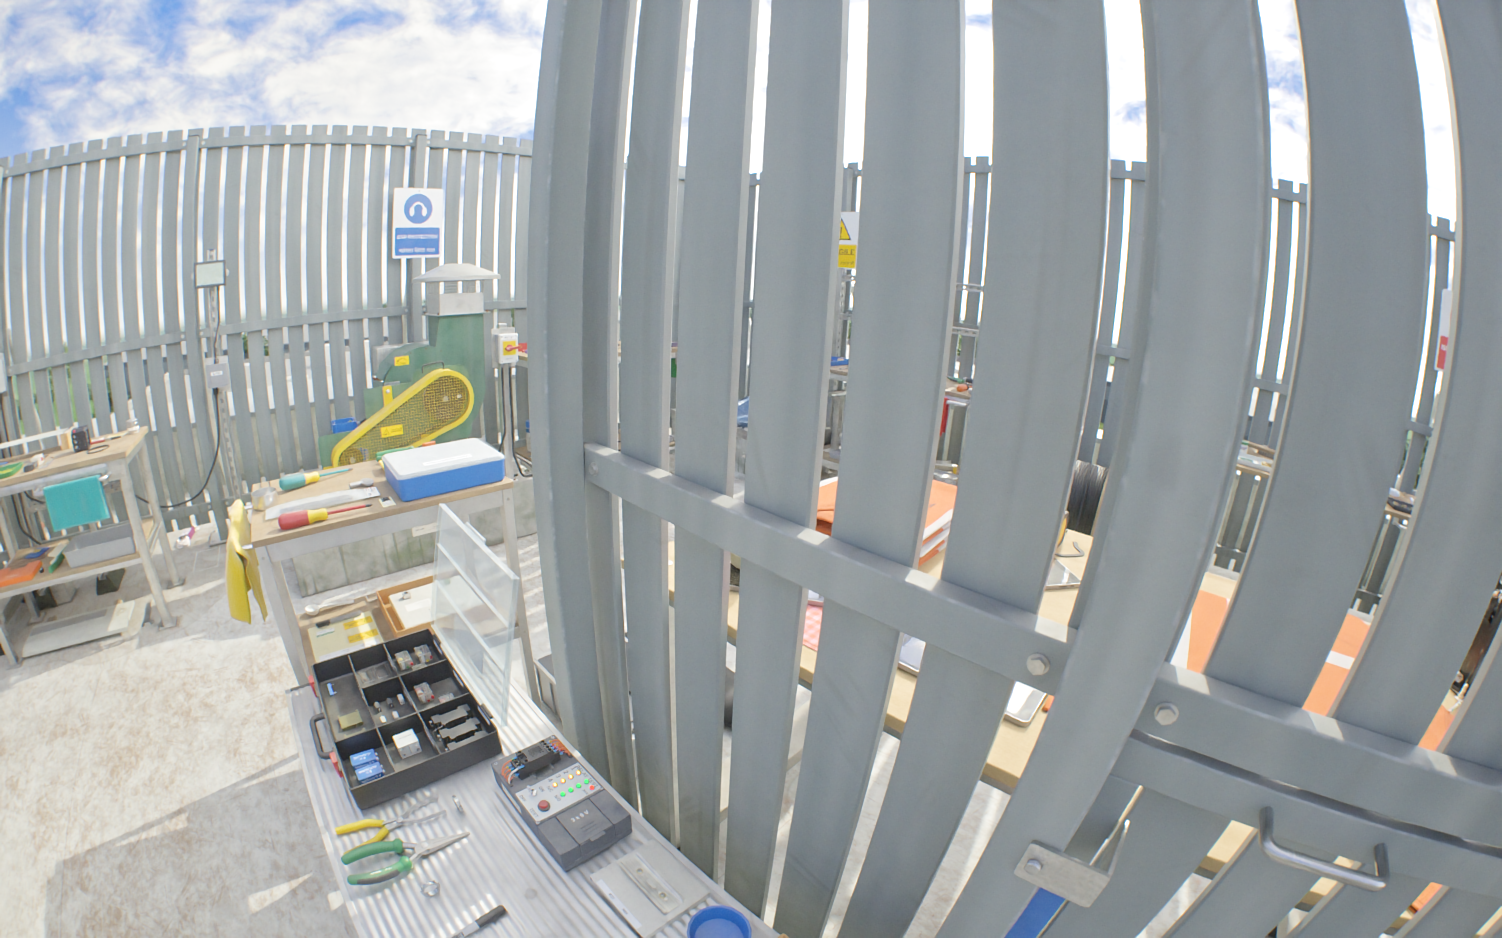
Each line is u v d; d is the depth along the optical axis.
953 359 3.370
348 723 0.776
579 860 0.623
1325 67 0.179
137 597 1.562
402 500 1.034
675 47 0.568
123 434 1.445
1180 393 0.244
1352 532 0.230
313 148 2.150
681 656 0.768
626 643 1.692
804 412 0.542
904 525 0.486
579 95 0.628
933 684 0.489
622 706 0.939
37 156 0.949
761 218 0.533
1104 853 0.376
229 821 0.860
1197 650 0.639
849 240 3.612
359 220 2.477
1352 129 0.180
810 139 0.475
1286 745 0.245
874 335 0.473
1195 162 0.210
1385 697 0.207
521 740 0.844
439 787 0.710
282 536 0.832
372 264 2.608
